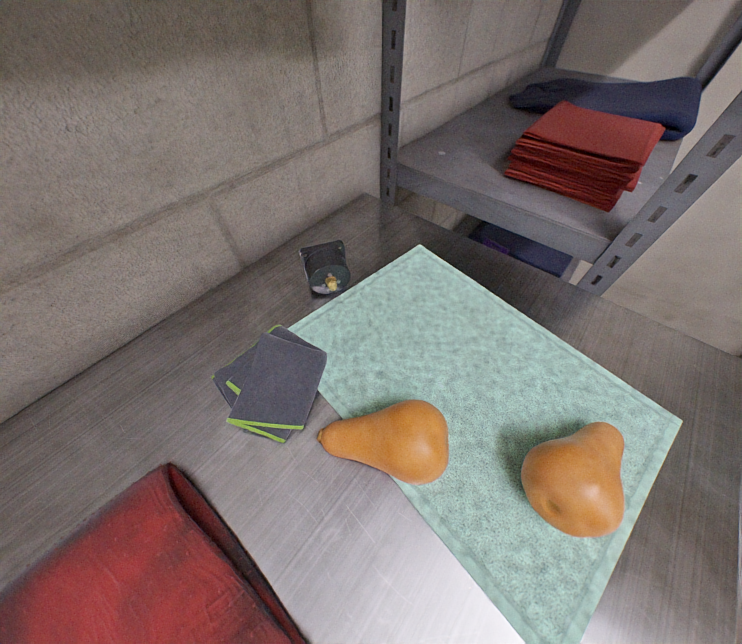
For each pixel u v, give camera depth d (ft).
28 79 0.655
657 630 0.656
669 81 2.222
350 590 0.697
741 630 2.651
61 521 0.782
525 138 1.463
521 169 1.551
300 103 1.190
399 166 1.729
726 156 0.904
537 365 1.054
